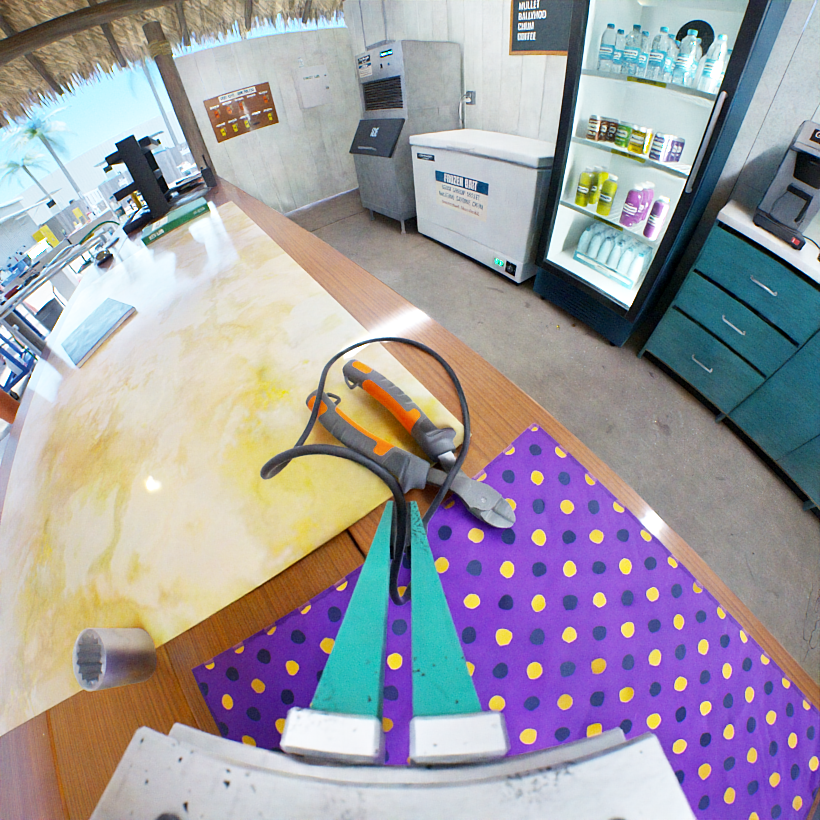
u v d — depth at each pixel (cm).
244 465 23.9
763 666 9.6
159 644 14.4
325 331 33.1
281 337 33.3
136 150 75.9
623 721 10.6
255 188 268.7
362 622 8.1
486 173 144.1
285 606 17.3
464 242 196.9
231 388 29.3
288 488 22.5
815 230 60.3
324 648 15.6
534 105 141.2
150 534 19.9
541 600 16.7
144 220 99.3
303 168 285.9
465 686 6.0
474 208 169.2
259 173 259.4
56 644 12.3
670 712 10.1
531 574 17.8
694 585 15.0
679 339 115.2
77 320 49.3
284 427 26.0
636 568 16.8
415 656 7.0
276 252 47.9
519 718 12.1
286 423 26.2
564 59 104.5
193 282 46.3
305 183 301.0
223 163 227.0
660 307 161.8
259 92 194.0
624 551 17.7
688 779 6.9
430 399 26.6
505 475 22.3
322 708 5.2
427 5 125.0
